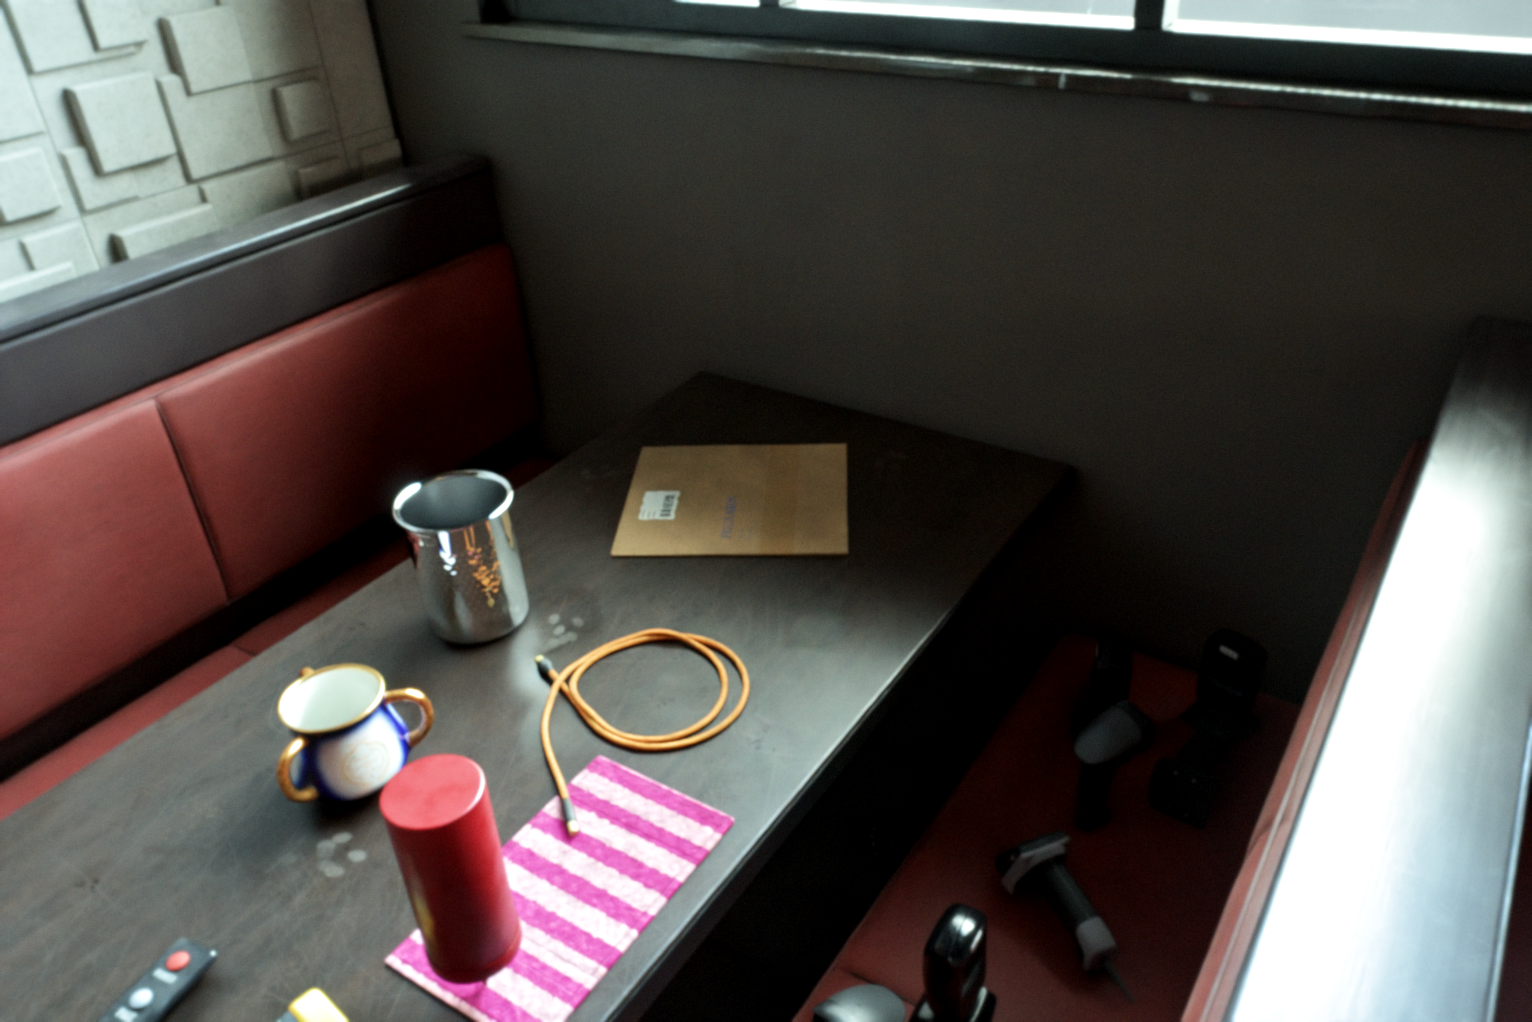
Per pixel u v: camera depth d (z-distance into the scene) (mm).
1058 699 1690
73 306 1550
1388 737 752
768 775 1199
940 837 1484
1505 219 1260
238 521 1813
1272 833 889
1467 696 781
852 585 1477
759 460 1754
